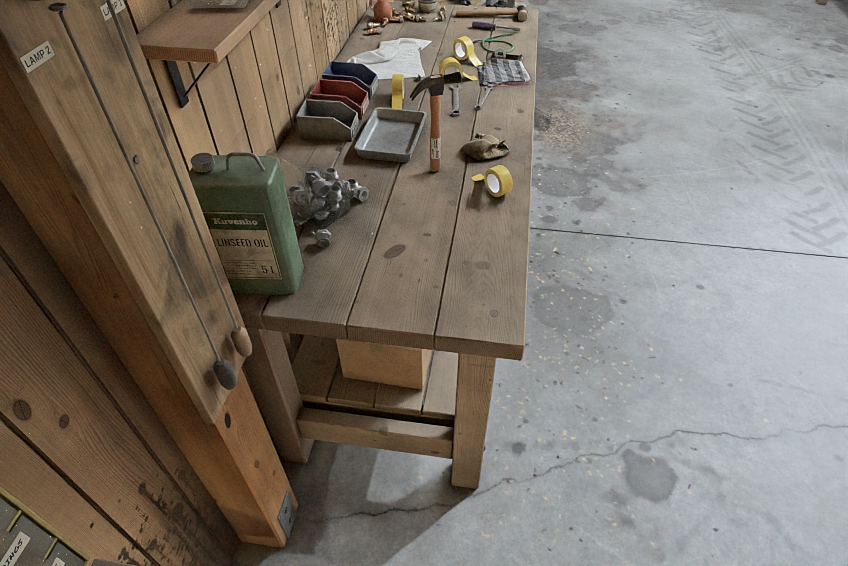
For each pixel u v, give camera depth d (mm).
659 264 2521
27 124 662
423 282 1241
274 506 1534
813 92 3676
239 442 1259
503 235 1353
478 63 2024
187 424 1166
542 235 2667
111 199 727
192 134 1190
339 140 1661
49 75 609
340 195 1343
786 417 1965
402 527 1703
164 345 906
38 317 833
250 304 1196
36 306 828
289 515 1661
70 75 637
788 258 2545
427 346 1160
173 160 854
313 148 1633
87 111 669
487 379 1347
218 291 1041
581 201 2854
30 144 684
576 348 2186
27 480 846
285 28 1607
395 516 1727
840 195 2880
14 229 774
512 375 2097
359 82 1806
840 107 3532
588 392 2042
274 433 1724
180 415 1141
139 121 766
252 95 1445
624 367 2120
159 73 1057
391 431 1656
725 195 2884
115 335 963
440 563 1630
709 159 3121
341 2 2090
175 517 1290
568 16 4641
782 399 2017
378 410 1714
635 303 2353
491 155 1577
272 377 1493
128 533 1115
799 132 3321
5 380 787
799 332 2237
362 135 1618
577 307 2338
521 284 1235
